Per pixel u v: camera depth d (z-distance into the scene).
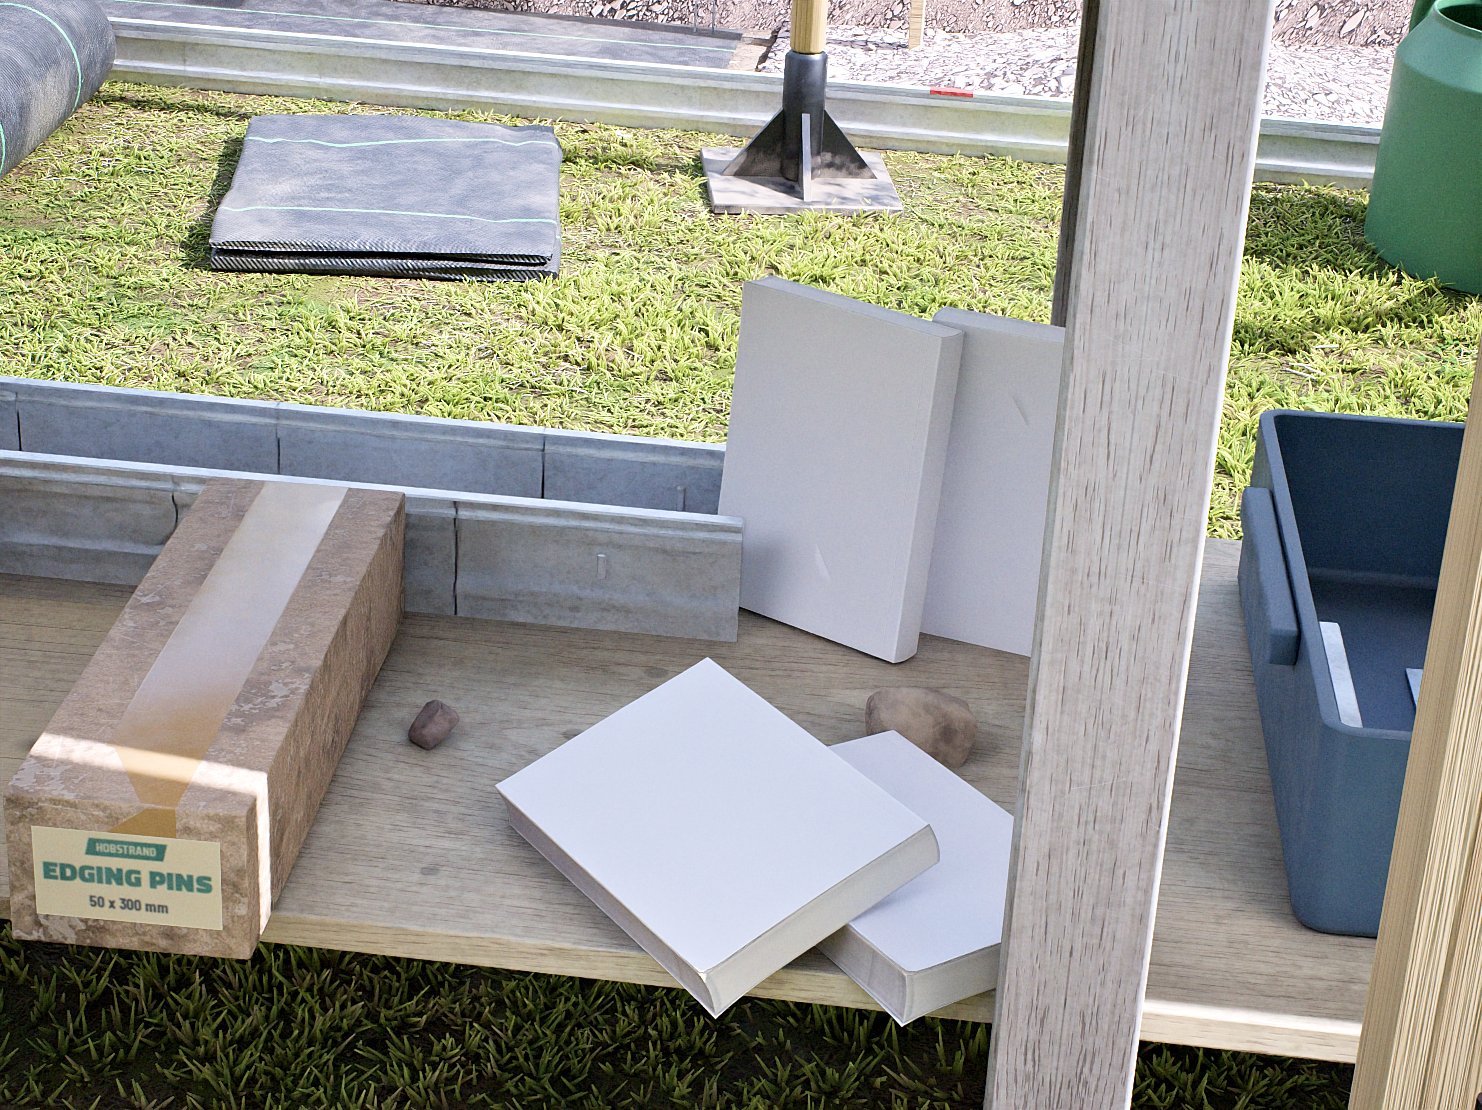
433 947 1.304
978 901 1.297
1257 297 2.740
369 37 4.237
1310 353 2.635
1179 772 1.471
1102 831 1.162
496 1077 1.547
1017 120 3.133
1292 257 2.886
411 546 1.578
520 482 1.667
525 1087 1.532
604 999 1.620
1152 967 1.302
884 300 2.694
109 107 3.160
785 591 1.594
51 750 1.257
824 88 2.971
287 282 2.665
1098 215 1.054
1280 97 3.772
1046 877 1.175
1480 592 0.977
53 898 1.242
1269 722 1.481
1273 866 1.389
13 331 2.512
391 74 3.205
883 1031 1.606
